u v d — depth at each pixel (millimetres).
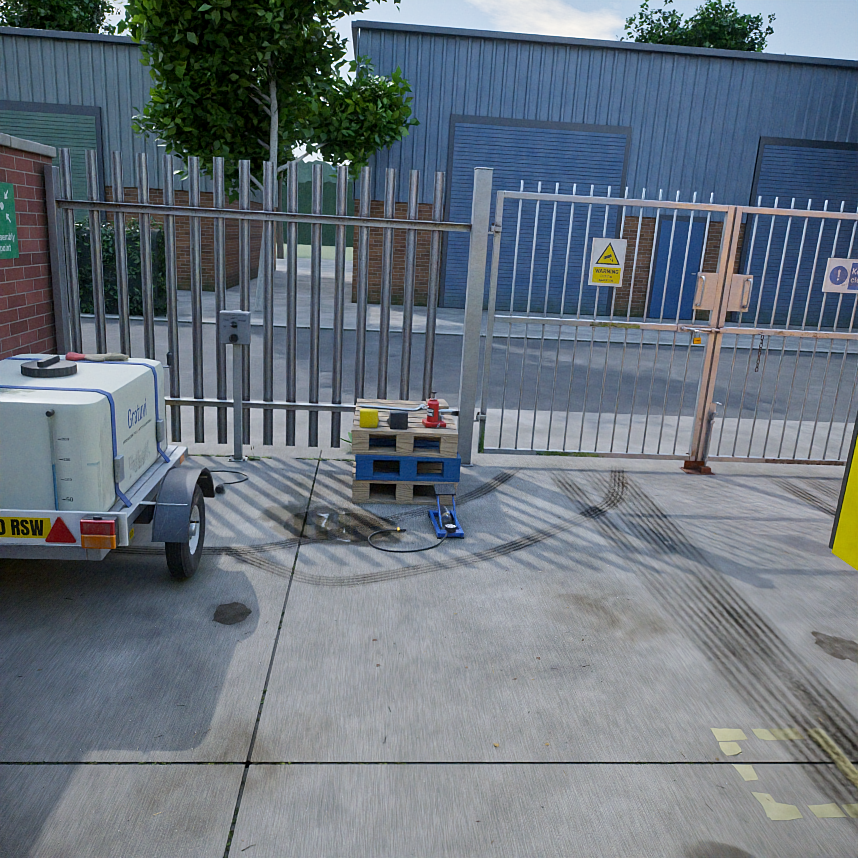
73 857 1774
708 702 2530
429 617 2985
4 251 3997
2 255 3977
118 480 2864
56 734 2190
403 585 3244
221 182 4536
